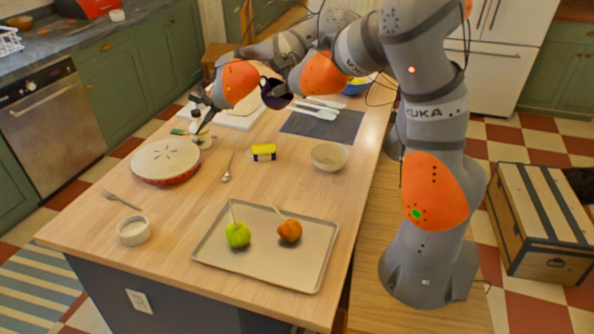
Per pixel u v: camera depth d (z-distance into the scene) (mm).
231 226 1093
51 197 2582
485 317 1039
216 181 1353
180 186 1330
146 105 3219
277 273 1042
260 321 1271
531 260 2003
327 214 1225
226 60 1277
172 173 1302
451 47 3161
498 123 3407
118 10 2807
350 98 1859
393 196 1422
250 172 1395
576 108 3335
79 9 2733
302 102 1806
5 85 2075
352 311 1048
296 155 1481
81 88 2537
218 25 3718
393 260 1071
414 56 720
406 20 688
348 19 1212
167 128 1630
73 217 1210
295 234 1092
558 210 2082
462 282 1045
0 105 2065
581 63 3116
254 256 1088
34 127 2276
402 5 688
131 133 3193
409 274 1028
